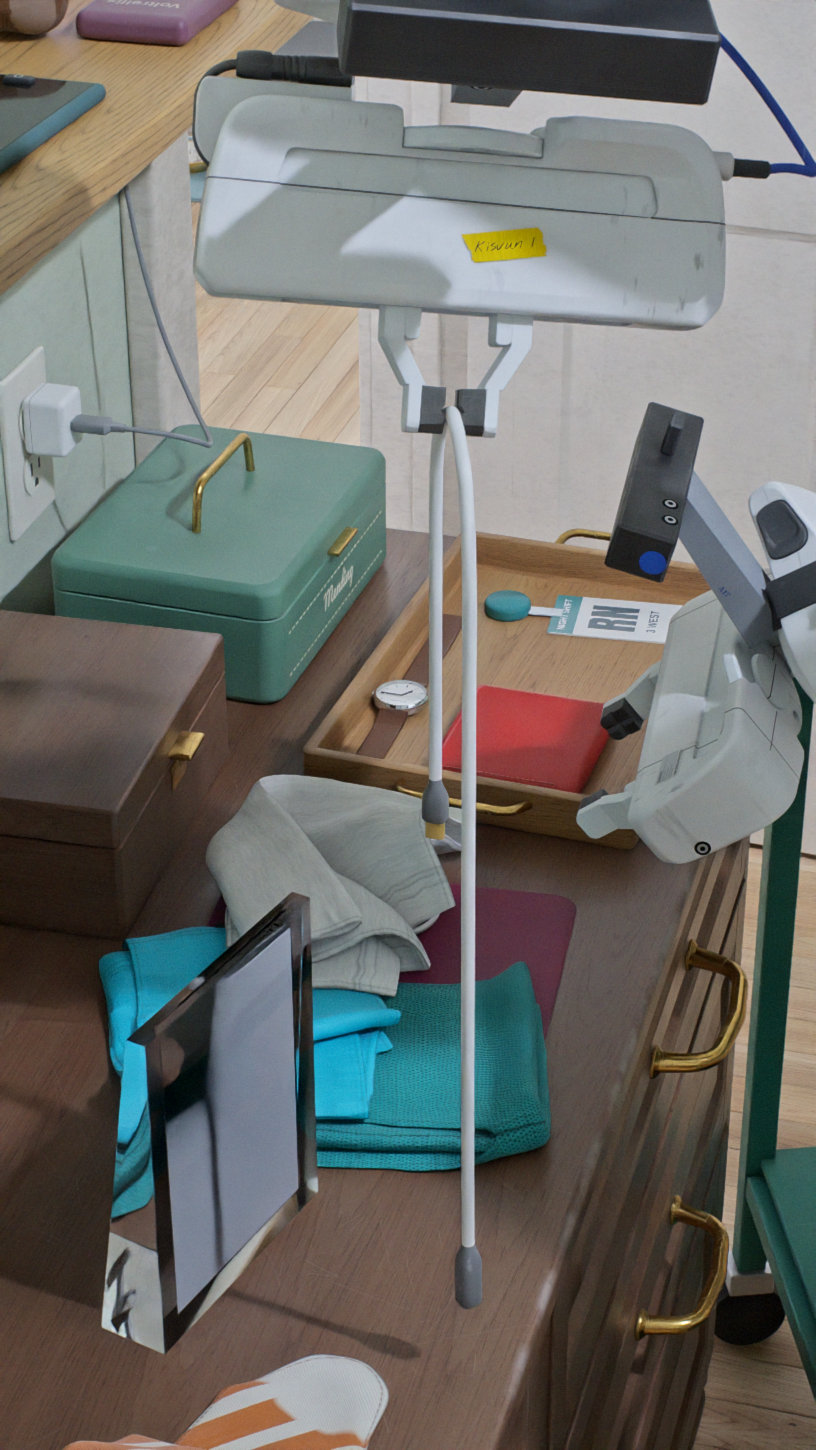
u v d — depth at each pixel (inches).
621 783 63.99
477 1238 50.39
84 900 58.45
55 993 57.15
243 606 66.29
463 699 40.36
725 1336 95.27
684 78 34.77
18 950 58.52
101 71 56.20
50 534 72.95
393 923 57.02
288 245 38.86
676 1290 75.38
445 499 121.72
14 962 58.13
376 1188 51.64
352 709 65.87
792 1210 88.93
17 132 51.51
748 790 51.46
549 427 116.38
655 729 54.37
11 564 70.60
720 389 112.78
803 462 113.32
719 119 107.02
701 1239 79.26
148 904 60.04
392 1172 52.05
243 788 64.29
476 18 34.02
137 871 59.08
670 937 59.01
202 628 67.00
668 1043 66.68
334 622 70.75
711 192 39.40
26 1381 47.20
